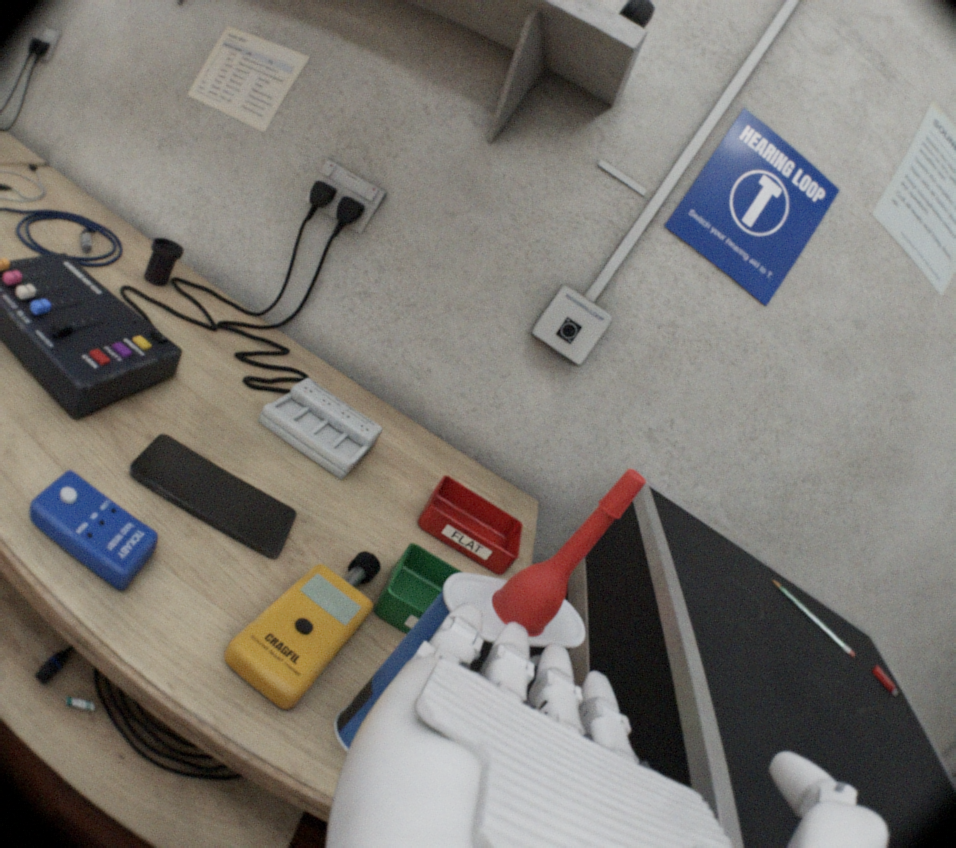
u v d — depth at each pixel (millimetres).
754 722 318
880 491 819
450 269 805
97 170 810
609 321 771
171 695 276
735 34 636
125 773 517
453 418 872
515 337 824
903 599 878
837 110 646
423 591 528
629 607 482
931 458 787
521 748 80
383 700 94
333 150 767
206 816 545
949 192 644
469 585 307
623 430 846
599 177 739
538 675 183
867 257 711
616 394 831
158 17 704
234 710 298
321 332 856
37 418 370
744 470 841
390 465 707
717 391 809
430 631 287
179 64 735
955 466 783
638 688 380
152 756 574
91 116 775
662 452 849
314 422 658
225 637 345
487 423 868
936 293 704
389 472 691
